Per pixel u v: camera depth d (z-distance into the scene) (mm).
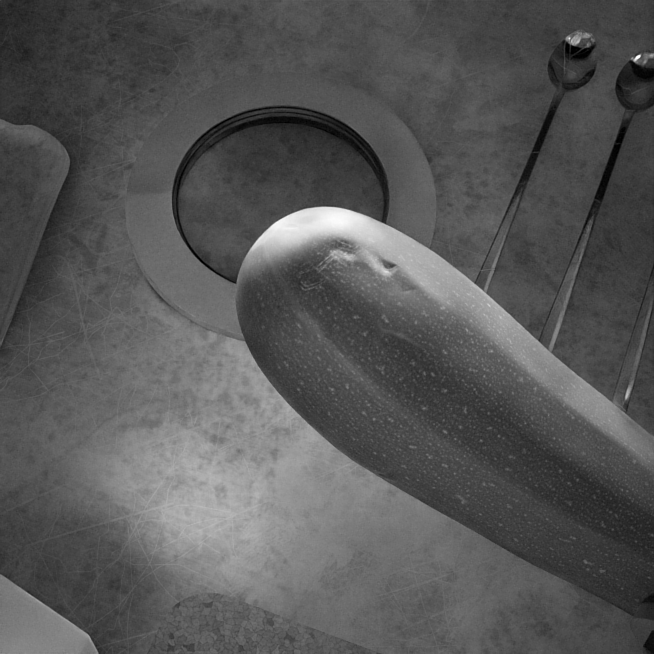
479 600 781
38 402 821
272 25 917
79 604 778
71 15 919
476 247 860
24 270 830
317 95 884
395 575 786
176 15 920
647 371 832
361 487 804
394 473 444
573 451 442
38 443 812
